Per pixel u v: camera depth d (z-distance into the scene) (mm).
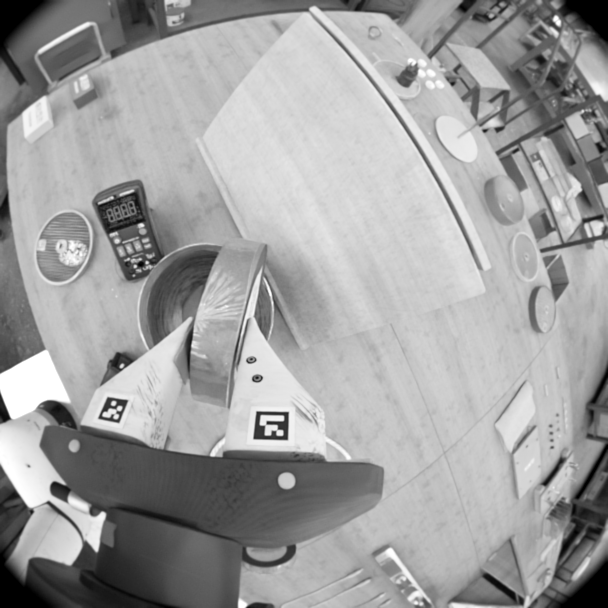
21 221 420
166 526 65
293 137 392
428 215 321
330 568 534
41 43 669
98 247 470
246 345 151
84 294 459
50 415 495
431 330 624
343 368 570
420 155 305
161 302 475
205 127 531
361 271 411
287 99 369
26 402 528
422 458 605
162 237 503
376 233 374
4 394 505
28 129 389
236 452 103
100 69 467
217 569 63
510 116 1989
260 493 81
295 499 80
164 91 511
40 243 423
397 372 598
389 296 397
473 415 648
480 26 2219
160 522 65
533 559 779
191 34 530
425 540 601
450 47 1219
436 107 691
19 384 526
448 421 627
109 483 77
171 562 56
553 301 734
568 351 1958
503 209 666
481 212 693
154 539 60
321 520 78
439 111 692
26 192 422
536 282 743
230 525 72
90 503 77
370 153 334
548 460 754
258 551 438
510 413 667
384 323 418
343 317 462
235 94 421
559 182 1285
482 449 655
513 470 693
